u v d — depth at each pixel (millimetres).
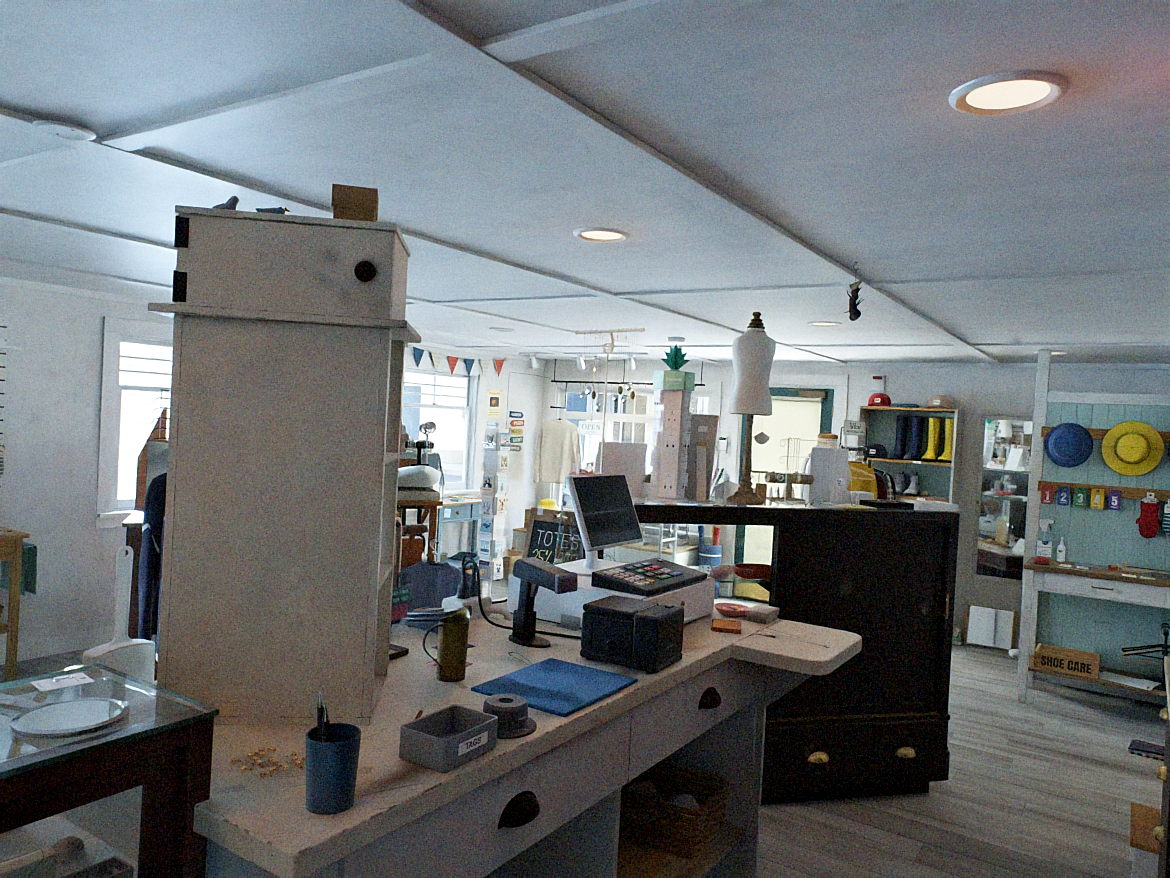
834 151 1878
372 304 1392
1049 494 5531
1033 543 5614
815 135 1783
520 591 1986
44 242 3619
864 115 1659
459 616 1711
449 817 1248
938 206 2281
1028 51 1359
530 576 1940
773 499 3849
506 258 3364
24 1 1384
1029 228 2469
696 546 8049
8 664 4623
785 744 3572
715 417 3576
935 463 6681
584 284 3888
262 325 1373
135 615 4407
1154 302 3609
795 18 1286
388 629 1633
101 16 1419
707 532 8095
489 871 1335
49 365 5067
